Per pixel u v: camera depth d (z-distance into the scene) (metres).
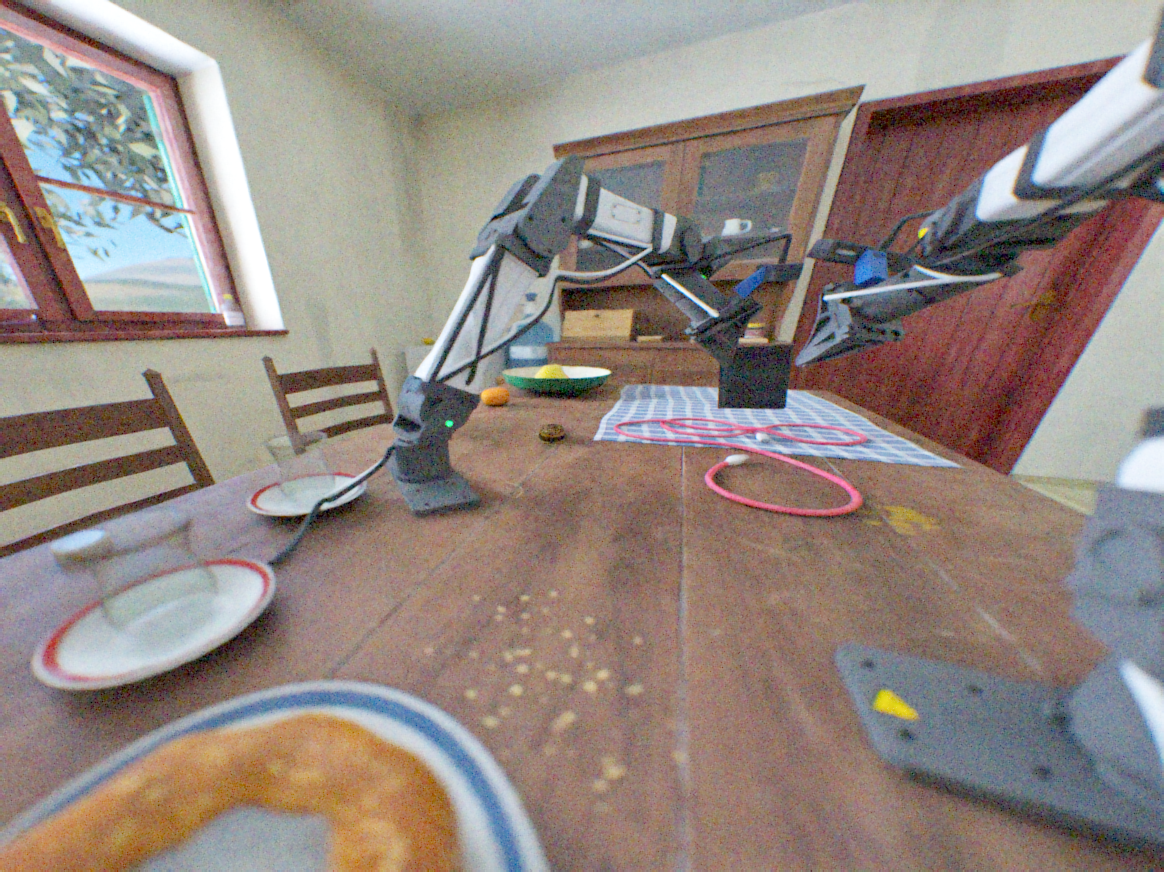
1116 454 1.727
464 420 0.446
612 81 1.869
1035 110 1.541
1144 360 1.590
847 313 0.466
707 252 0.551
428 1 1.463
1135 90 0.212
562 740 0.177
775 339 1.885
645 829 0.145
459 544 0.338
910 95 1.545
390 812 0.122
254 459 1.692
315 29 1.591
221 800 0.130
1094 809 0.142
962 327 1.861
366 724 0.171
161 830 0.124
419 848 0.113
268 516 0.394
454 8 1.498
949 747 0.163
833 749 0.171
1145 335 1.563
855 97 1.414
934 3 1.441
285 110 1.586
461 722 0.186
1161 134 0.225
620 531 0.354
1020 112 1.556
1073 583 0.161
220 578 0.283
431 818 0.122
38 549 0.341
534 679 0.208
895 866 0.134
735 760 0.168
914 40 1.491
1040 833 0.142
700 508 0.394
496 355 2.343
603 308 2.265
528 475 0.490
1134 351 1.590
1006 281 1.750
